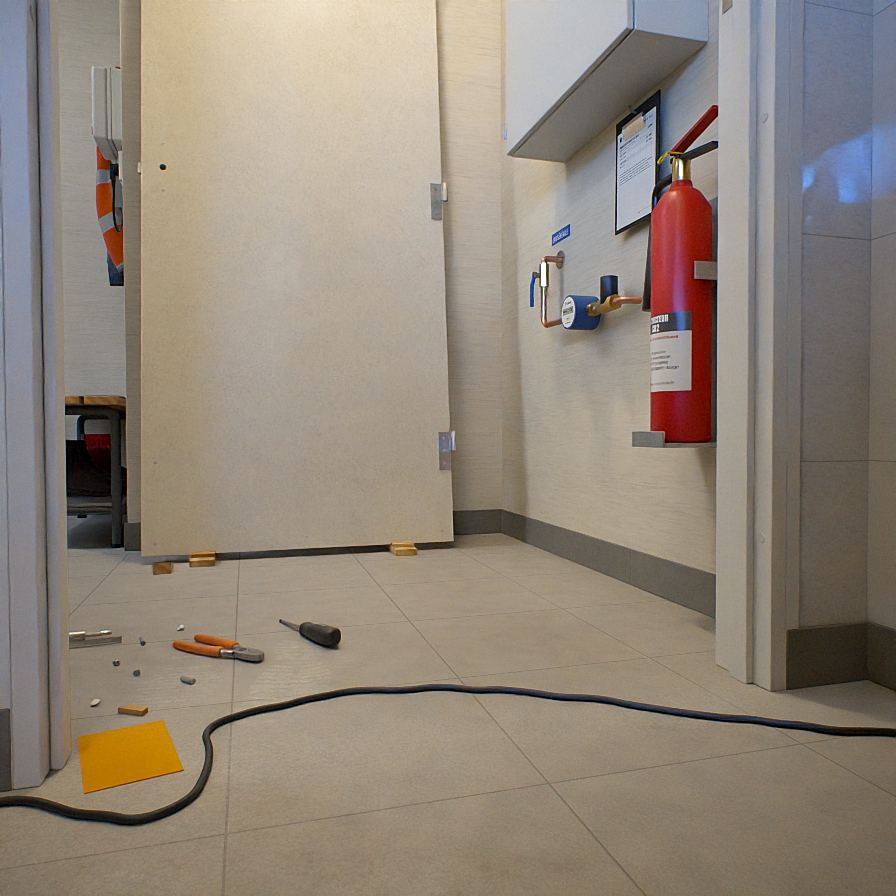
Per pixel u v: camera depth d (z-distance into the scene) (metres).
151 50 1.899
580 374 1.773
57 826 0.608
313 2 2.036
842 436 0.942
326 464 1.938
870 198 0.946
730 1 0.969
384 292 2.024
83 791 0.666
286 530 1.894
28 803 0.639
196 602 1.399
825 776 0.690
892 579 0.922
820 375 0.929
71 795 0.660
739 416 0.945
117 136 2.146
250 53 1.973
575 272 1.794
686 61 1.337
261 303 1.925
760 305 0.921
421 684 0.944
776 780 0.683
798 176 0.905
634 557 1.521
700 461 1.309
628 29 1.235
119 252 2.520
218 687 0.936
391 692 0.910
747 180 0.925
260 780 0.687
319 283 1.974
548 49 1.543
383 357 2.007
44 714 0.691
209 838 0.590
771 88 0.897
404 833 0.596
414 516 1.994
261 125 1.965
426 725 0.813
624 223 1.514
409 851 0.570
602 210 1.656
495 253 2.298
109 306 2.874
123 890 0.523
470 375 2.284
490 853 0.567
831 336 0.933
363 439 1.972
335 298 1.983
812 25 0.913
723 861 0.555
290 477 1.908
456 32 2.245
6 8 0.654
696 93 1.309
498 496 2.320
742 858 0.559
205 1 1.950
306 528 1.909
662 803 0.642
